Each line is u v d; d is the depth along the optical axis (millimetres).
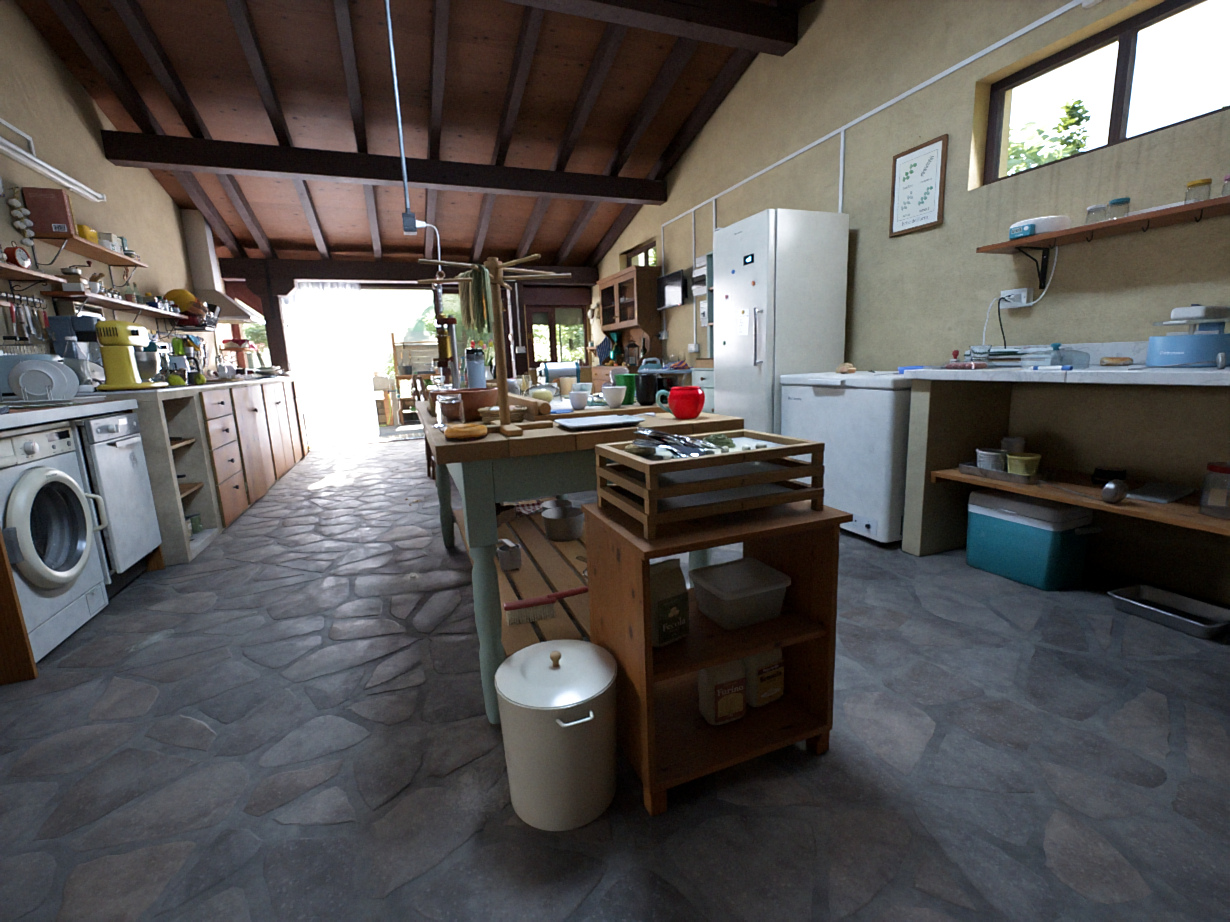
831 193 3564
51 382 2324
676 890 1013
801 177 3802
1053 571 2148
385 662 1837
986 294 2703
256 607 2309
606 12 3283
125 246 3876
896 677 1641
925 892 992
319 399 6924
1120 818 1130
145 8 3264
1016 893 983
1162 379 1651
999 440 2654
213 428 3408
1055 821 1127
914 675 1647
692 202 5169
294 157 4393
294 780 1322
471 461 1348
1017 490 2153
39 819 1237
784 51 3785
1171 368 1792
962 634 1870
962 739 1372
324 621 2158
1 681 1786
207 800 1271
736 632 1289
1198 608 1925
